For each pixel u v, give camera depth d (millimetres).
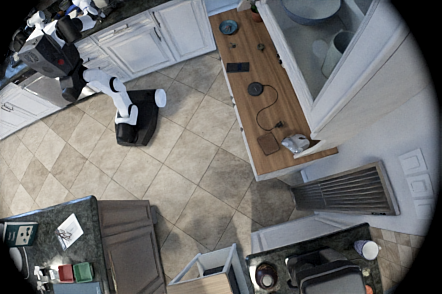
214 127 2154
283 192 1880
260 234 1632
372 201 794
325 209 1251
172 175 2113
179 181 2084
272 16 677
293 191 1801
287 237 1245
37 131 2631
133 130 2055
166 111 2304
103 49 1856
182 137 2193
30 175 2478
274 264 956
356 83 342
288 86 1209
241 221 1886
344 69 368
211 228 1919
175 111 2283
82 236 1168
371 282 846
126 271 1339
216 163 2058
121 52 1958
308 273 698
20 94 2016
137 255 1528
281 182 1904
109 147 2331
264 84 1240
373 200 791
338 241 926
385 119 651
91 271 1086
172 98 2330
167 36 1930
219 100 2218
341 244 920
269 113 1191
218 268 1638
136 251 1533
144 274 1531
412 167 557
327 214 1494
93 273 1096
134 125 2140
